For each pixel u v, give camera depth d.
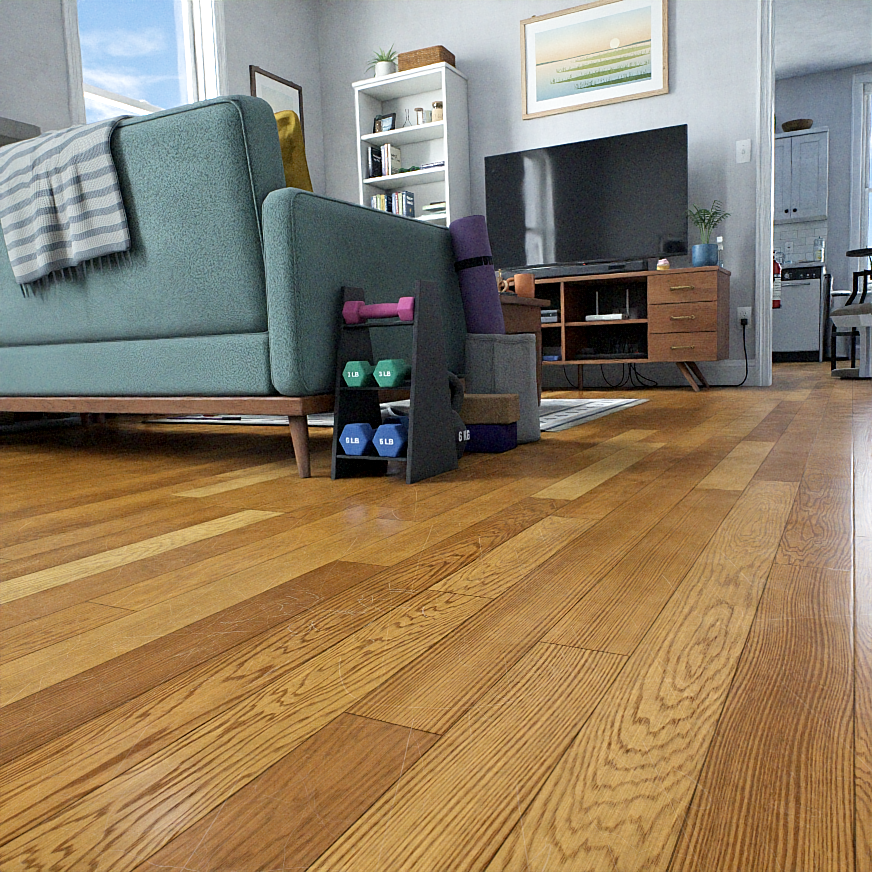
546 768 0.482
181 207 1.626
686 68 4.055
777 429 2.161
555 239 4.225
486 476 1.561
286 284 1.538
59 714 0.579
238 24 4.461
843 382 4.075
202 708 0.581
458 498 1.346
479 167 4.672
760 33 3.850
